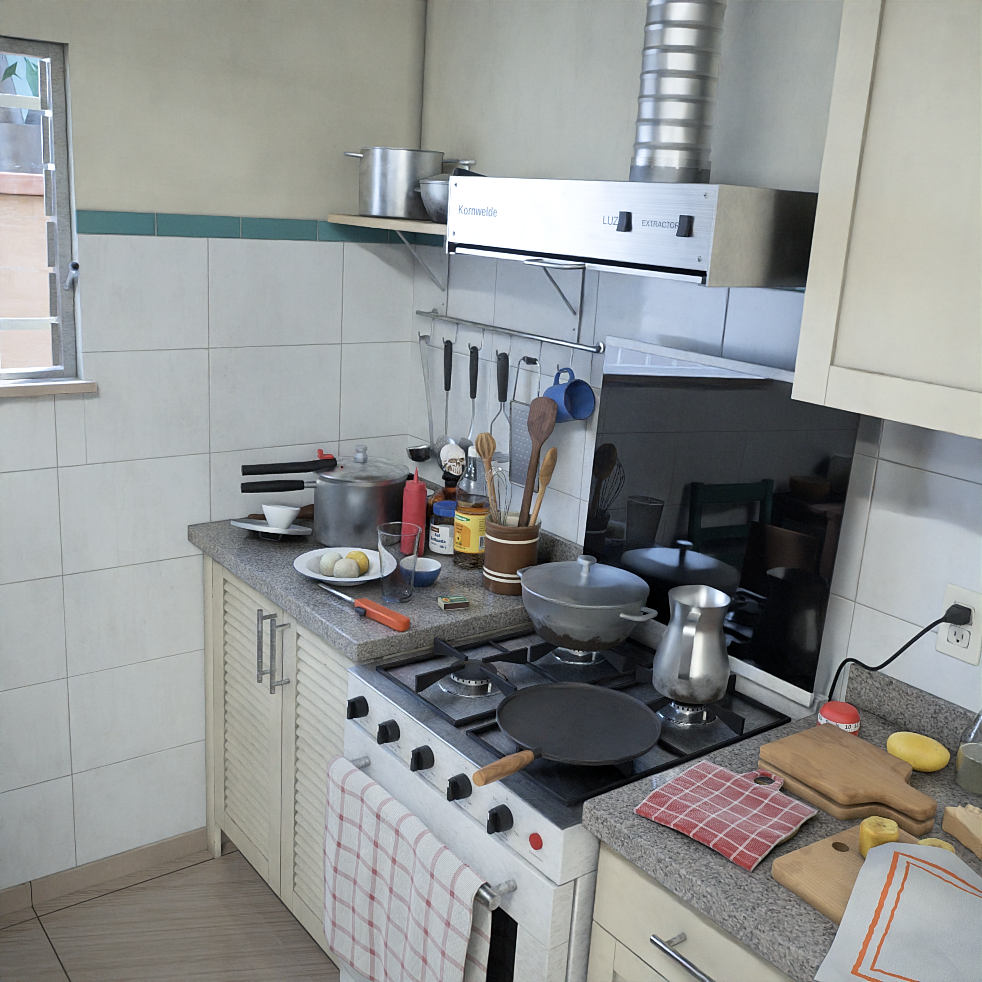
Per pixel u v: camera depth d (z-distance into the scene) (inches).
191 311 96.23
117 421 94.59
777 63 71.97
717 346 78.48
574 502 93.24
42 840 99.90
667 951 53.71
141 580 99.59
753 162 74.43
